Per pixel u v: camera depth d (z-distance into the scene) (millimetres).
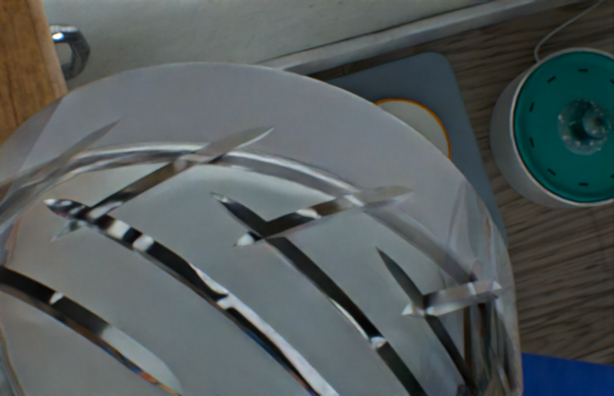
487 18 1279
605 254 1347
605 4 1377
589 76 1276
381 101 1264
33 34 344
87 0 743
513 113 1251
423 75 1321
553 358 931
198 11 873
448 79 1324
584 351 1332
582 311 1335
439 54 1322
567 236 1340
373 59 1314
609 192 1261
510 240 1326
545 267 1331
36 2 347
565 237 1340
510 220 1328
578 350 1330
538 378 954
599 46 1370
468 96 1332
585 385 860
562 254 1337
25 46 343
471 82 1335
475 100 1334
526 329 1320
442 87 1324
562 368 909
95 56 923
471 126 1322
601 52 1275
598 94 1277
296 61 1198
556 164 1259
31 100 342
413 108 1278
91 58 926
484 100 1336
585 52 1268
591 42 1369
